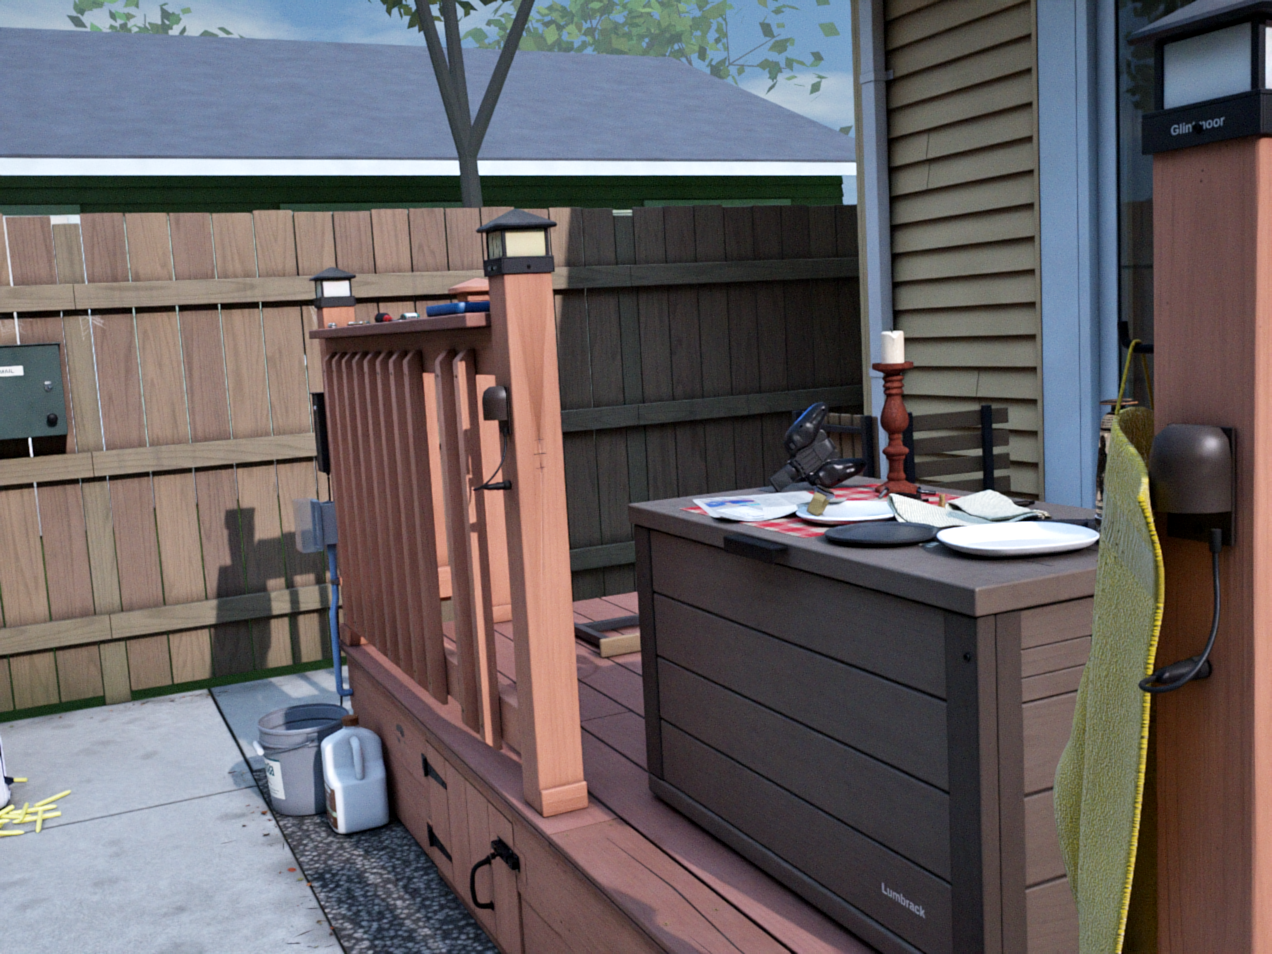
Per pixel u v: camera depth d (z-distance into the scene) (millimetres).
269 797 3580
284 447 4763
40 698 4504
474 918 2747
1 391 4240
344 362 3164
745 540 1844
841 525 1889
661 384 5481
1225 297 856
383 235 4896
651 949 1868
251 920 2811
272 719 3547
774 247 5669
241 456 4697
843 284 5849
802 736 1813
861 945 1733
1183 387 895
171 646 4685
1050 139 3741
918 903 1599
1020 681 1475
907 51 4323
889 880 1653
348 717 3309
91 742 4176
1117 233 3605
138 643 4633
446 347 2486
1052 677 1502
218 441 4657
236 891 2965
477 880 2676
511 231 2143
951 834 1517
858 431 3902
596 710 2867
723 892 1918
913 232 4392
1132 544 926
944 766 1522
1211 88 853
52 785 3776
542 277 2171
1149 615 891
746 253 5610
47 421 4309
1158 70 888
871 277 4523
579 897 2124
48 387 4301
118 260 4490
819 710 1765
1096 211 3653
